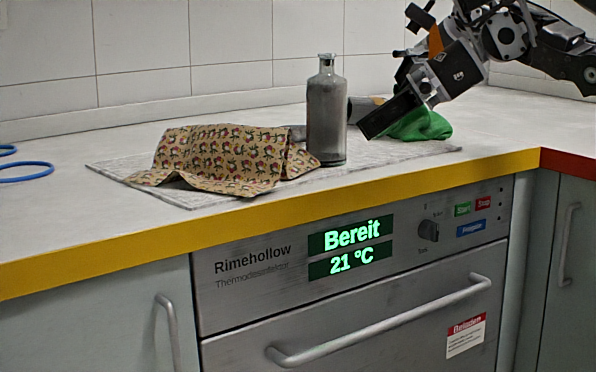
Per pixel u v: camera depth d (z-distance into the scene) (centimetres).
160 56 124.9
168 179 80.7
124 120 122.1
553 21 93.2
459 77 74.2
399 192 91.7
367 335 91.5
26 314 62.8
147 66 123.7
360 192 86.8
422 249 101.6
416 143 108.0
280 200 78.4
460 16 73.2
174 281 74.0
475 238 110.1
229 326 81.0
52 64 110.9
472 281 111.3
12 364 62.9
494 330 122.0
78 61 114.0
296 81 148.7
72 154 99.7
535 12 91.3
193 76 131.1
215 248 76.6
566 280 115.6
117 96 121.3
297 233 84.4
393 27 163.5
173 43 126.0
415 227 99.2
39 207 73.8
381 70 164.9
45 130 112.0
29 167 91.9
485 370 123.8
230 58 135.7
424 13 73.6
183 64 128.8
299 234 84.6
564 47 89.0
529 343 126.7
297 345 89.7
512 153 107.0
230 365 82.8
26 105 109.8
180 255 73.6
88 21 113.0
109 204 75.2
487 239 112.5
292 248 84.5
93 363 69.5
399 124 111.0
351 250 91.6
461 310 113.1
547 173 115.1
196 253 75.0
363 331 91.4
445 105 151.1
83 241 63.6
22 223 68.3
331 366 95.3
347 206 85.9
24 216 70.6
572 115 145.7
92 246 63.8
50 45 109.6
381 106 74.2
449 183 98.3
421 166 95.1
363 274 94.5
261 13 137.4
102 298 68.3
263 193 80.2
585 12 164.9
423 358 109.6
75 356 67.8
